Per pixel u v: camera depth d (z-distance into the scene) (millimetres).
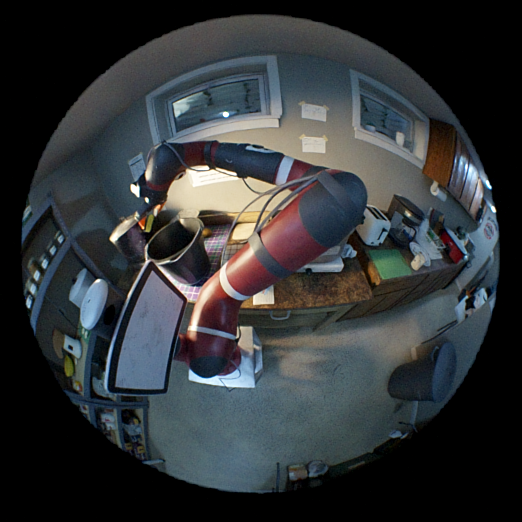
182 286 688
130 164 640
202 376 232
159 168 220
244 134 617
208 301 323
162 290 225
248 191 908
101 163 509
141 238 695
